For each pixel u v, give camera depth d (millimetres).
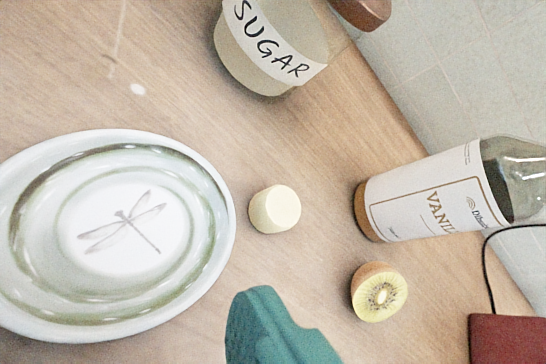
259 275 186
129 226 133
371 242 292
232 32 183
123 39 166
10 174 102
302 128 263
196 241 152
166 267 139
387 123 409
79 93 143
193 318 150
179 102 180
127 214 134
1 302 93
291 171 236
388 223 253
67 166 120
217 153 189
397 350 271
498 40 348
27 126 126
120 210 133
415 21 362
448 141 473
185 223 152
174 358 139
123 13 171
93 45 154
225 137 198
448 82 403
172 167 152
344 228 266
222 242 153
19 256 105
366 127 357
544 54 343
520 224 554
